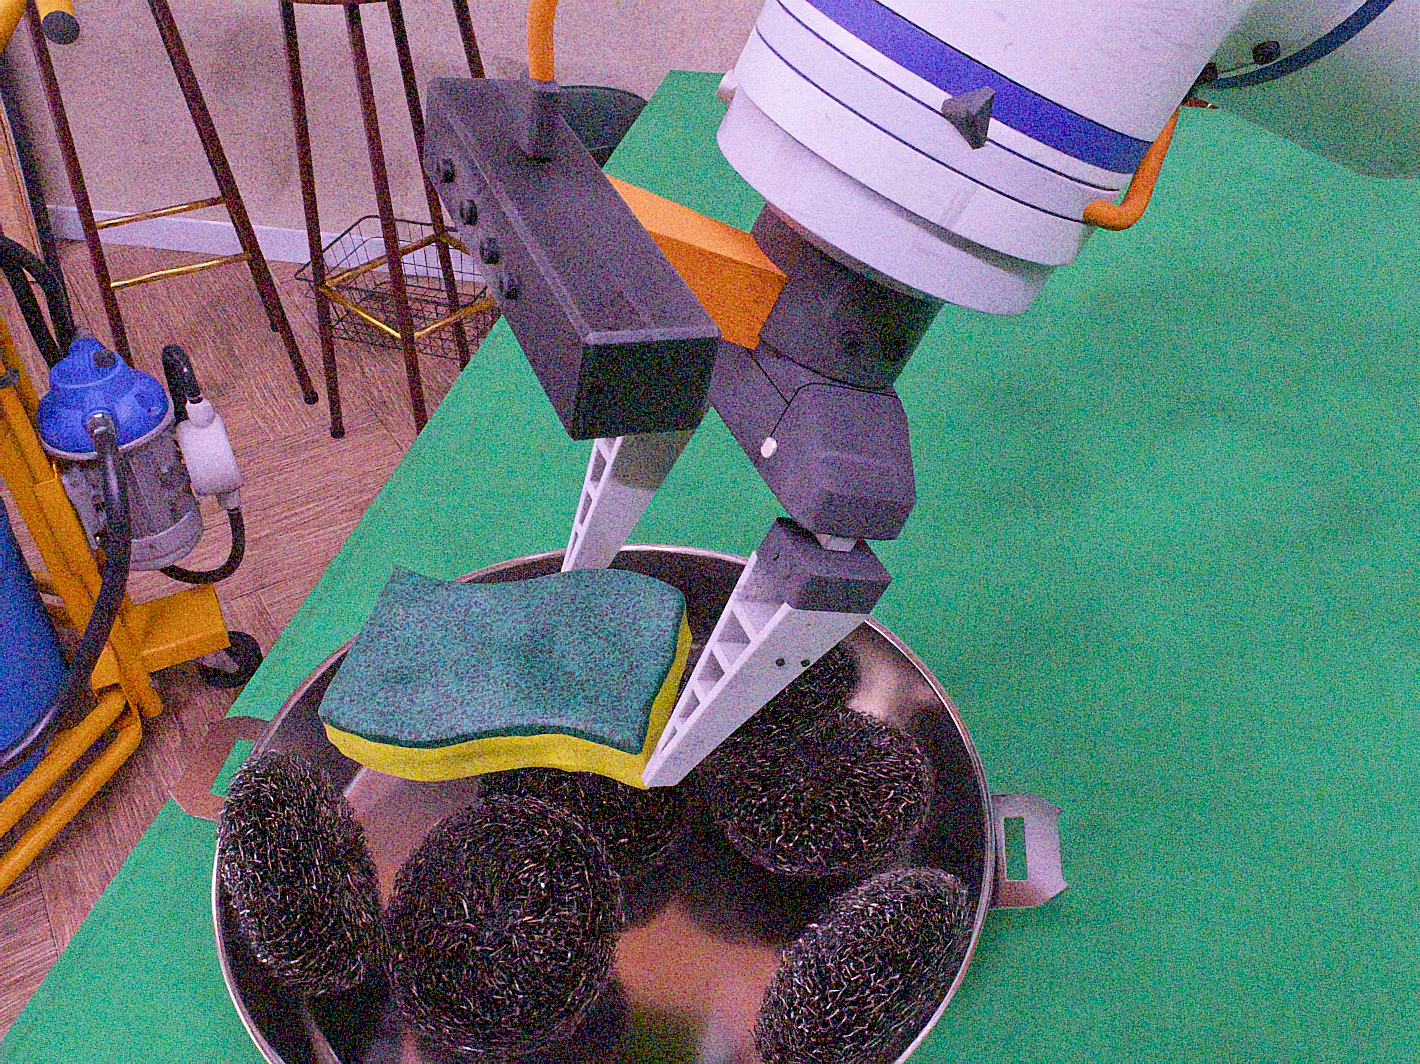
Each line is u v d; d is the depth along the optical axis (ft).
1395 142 1.155
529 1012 1.470
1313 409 2.541
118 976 1.605
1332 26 0.950
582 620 1.333
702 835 1.735
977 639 2.051
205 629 4.821
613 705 1.253
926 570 2.181
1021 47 0.837
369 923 1.492
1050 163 0.888
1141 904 1.668
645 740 1.237
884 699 1.818
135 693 4.718
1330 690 1.956
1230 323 2.801
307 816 1.454
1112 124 0.886
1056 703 1.942
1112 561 2.193
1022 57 0.840
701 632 1.996
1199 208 3.239
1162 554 2.206
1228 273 2.975
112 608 3.957
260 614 5.510
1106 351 2.718
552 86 0.916
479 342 7.230
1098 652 2.025
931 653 2.027
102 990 1.590
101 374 4.099
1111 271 2.989
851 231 0.924
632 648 1.300
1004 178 0.887
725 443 2.475
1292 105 1.073
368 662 1.324
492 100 1.020
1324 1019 1.541
